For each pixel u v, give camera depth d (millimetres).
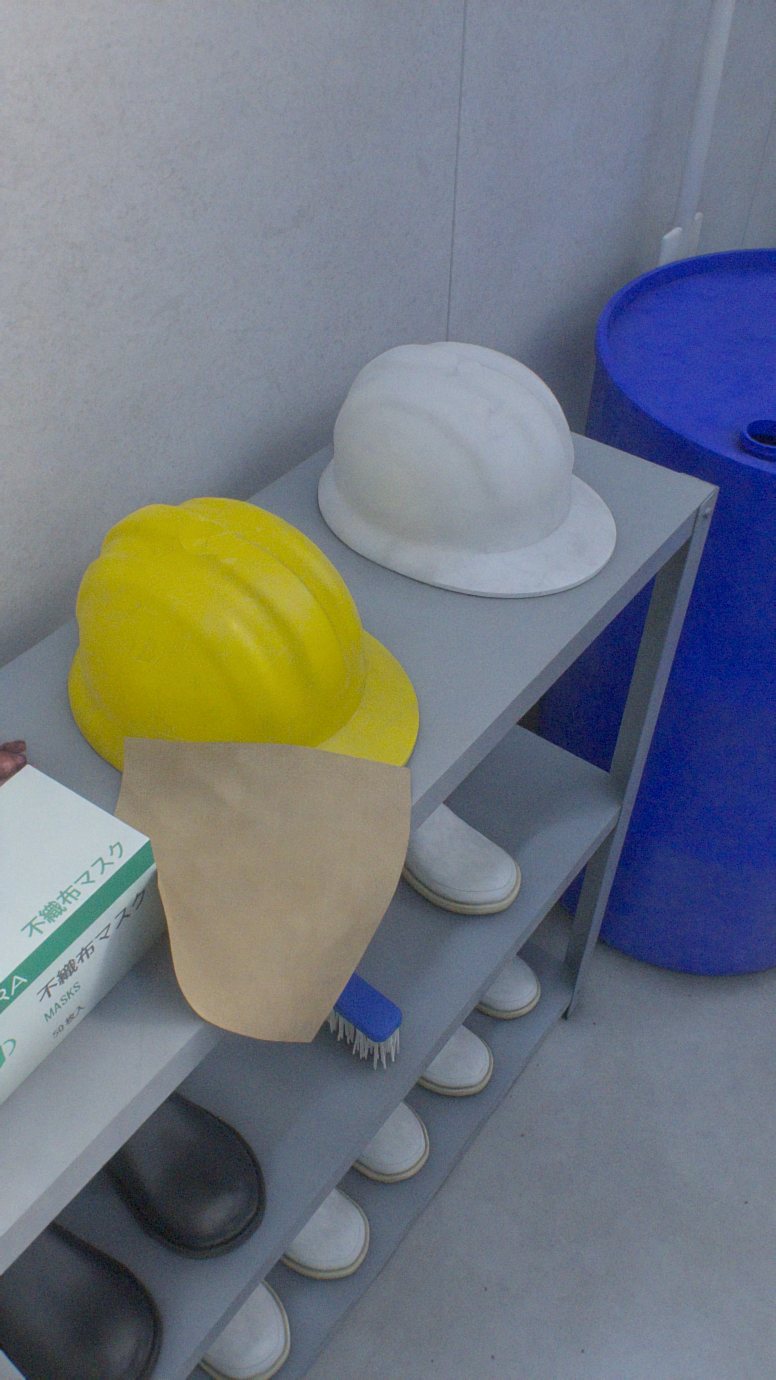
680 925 1695
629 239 1568
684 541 1064
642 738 1285
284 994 705
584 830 1342
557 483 943
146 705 765
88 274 827
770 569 1219
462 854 1252
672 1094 1660
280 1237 1007
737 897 1619
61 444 880
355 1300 1396
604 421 1332
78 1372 885
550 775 1403
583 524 995
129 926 669
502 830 1341
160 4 773
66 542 933
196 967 692
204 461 1031
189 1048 665
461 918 1251
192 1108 1037
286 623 744
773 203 1995
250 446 1077
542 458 926
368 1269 1407
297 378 1090
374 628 921
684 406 1265
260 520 797
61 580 948
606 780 1398
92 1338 897
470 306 1296
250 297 983
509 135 1203
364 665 850
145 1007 674
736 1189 1562
